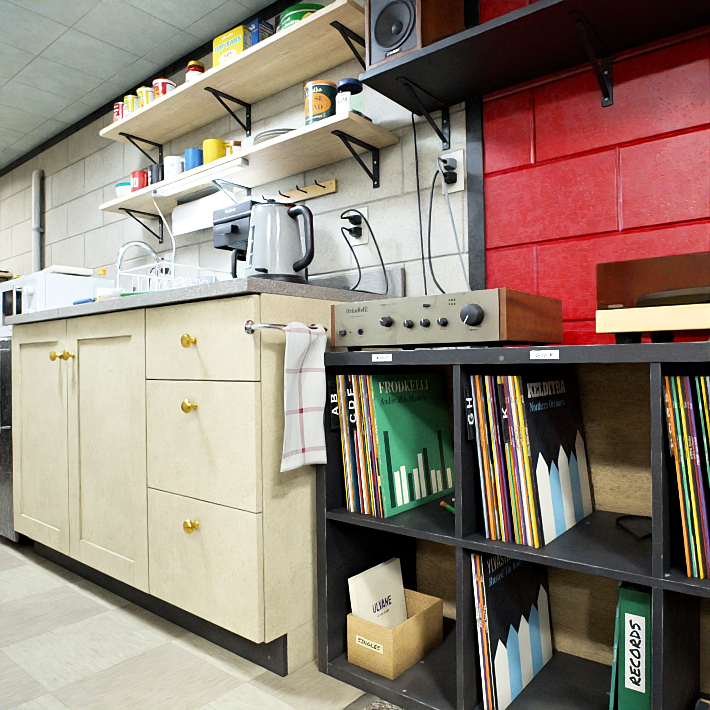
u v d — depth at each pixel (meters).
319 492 1.319
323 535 1.311
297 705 1.186
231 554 1.301
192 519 1.396
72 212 3.081
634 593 0.962
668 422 0.879
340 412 1.334
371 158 1.782
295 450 1.243
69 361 1.820
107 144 2.841
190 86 1.991
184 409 1.362
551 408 1.154
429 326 1.144
